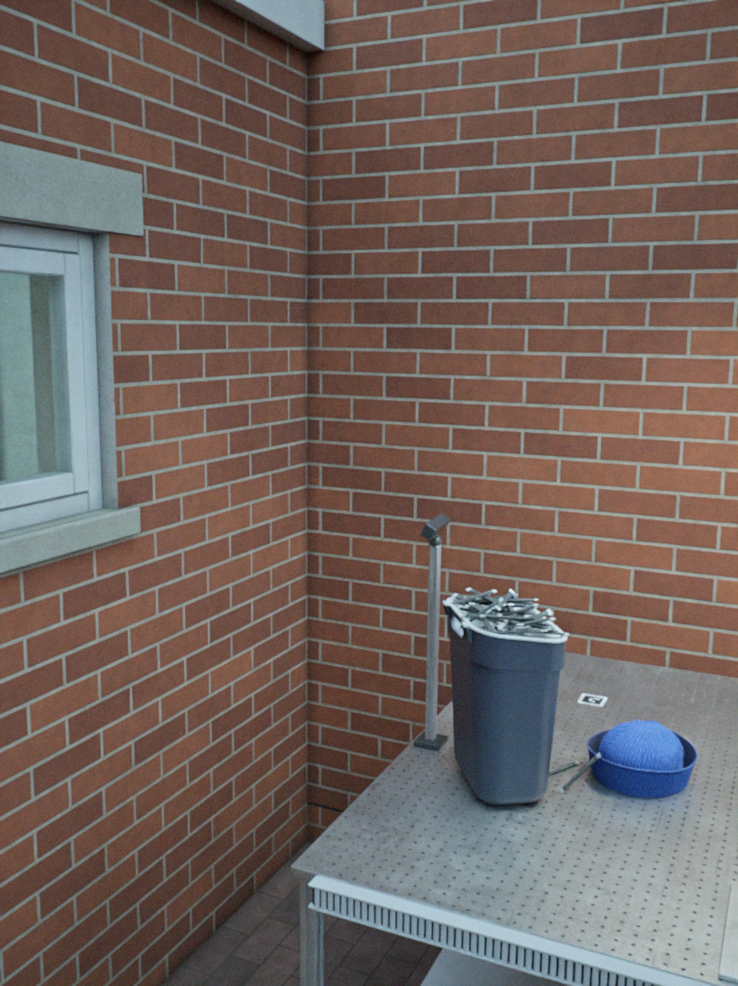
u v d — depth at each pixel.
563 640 1.777
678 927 1.470
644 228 2.548
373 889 1.561
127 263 2.233
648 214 2.538
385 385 2.943
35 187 1.953
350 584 3.101
